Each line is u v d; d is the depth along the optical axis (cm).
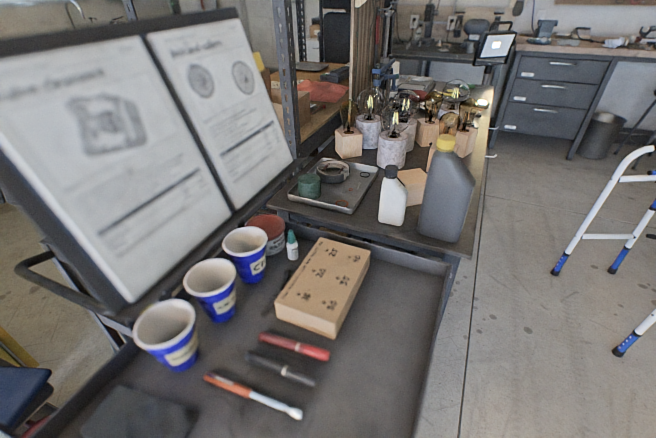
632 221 220.7
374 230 82.1
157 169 41.4
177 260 43.4
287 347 56.3
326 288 62.5
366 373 53.8
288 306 59.2
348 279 64.2
